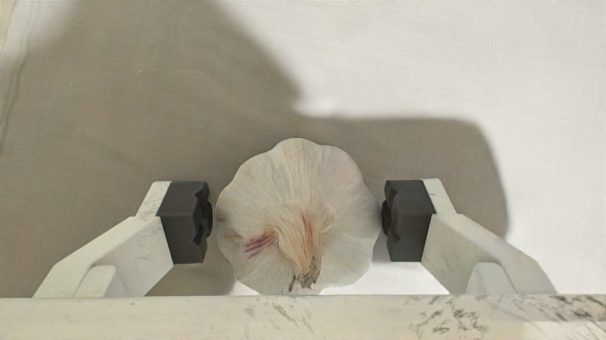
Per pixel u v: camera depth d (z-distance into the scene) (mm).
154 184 110
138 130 152
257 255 106
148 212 100
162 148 151
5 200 152
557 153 143
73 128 153
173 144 150
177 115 151
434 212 99
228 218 111
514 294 70
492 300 67
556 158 143
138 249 96
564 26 147
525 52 147
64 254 149
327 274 110
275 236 102
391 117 147
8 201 152
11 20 158
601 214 140
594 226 140
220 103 151
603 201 140
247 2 154
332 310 66
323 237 103
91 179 151
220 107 151
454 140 145
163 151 150
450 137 145
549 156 143
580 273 139
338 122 148
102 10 157
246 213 108
